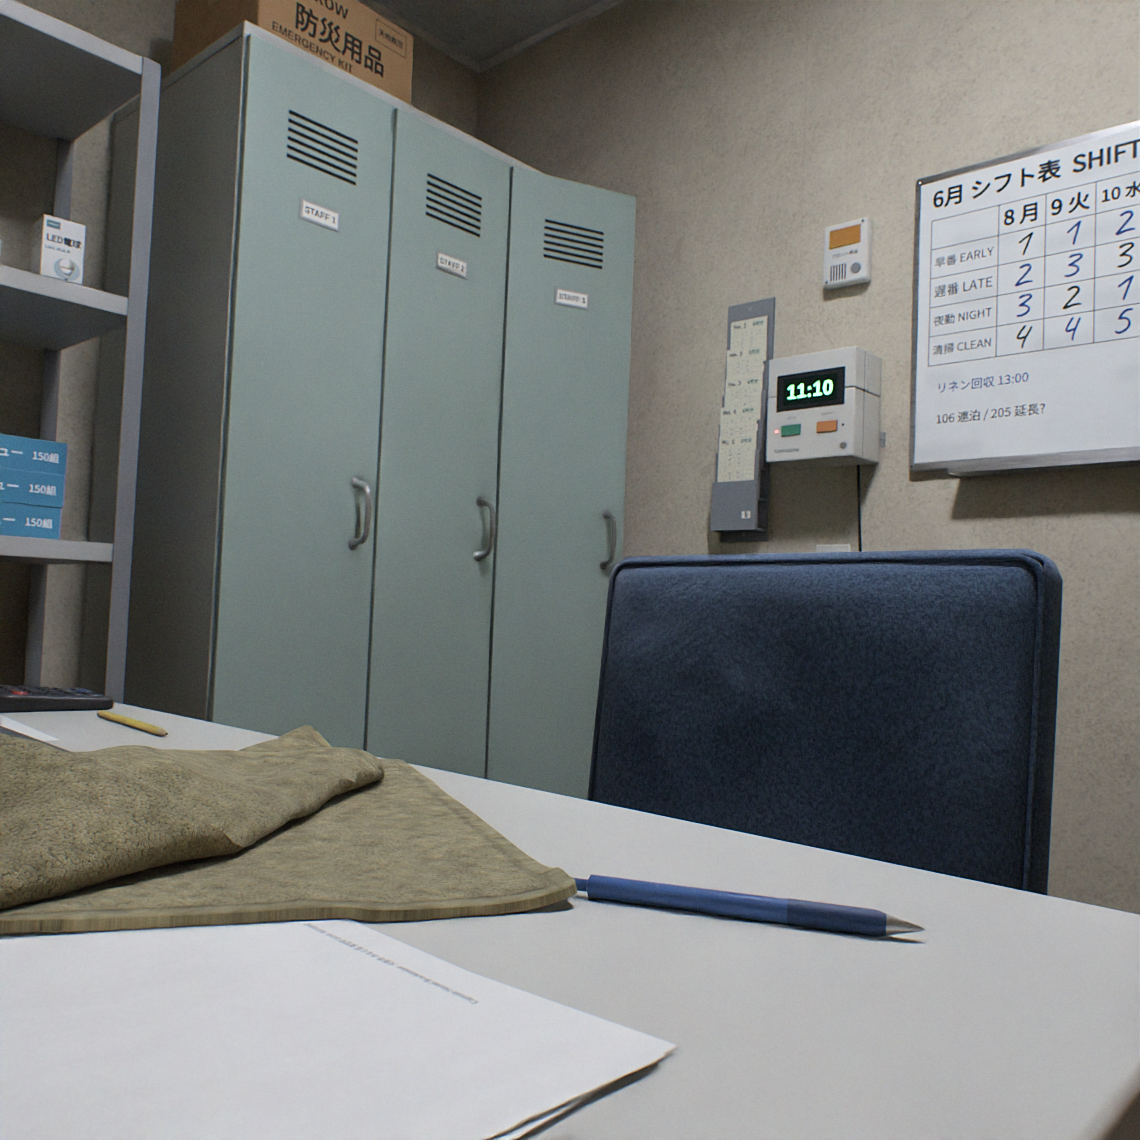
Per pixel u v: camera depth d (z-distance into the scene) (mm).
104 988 286
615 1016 287
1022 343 1674
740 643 854
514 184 2055
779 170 2036
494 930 360
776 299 2022
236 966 308
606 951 343
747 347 2036
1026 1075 260
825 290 1948
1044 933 383
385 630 1813
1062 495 1632
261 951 322
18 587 1840
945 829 702
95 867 369
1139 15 1597
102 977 294
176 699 1641
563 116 2468
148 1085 230
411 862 436
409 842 472
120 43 1980
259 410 1624
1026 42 1715
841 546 1886
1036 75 1701
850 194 1924
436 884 402
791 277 2002
